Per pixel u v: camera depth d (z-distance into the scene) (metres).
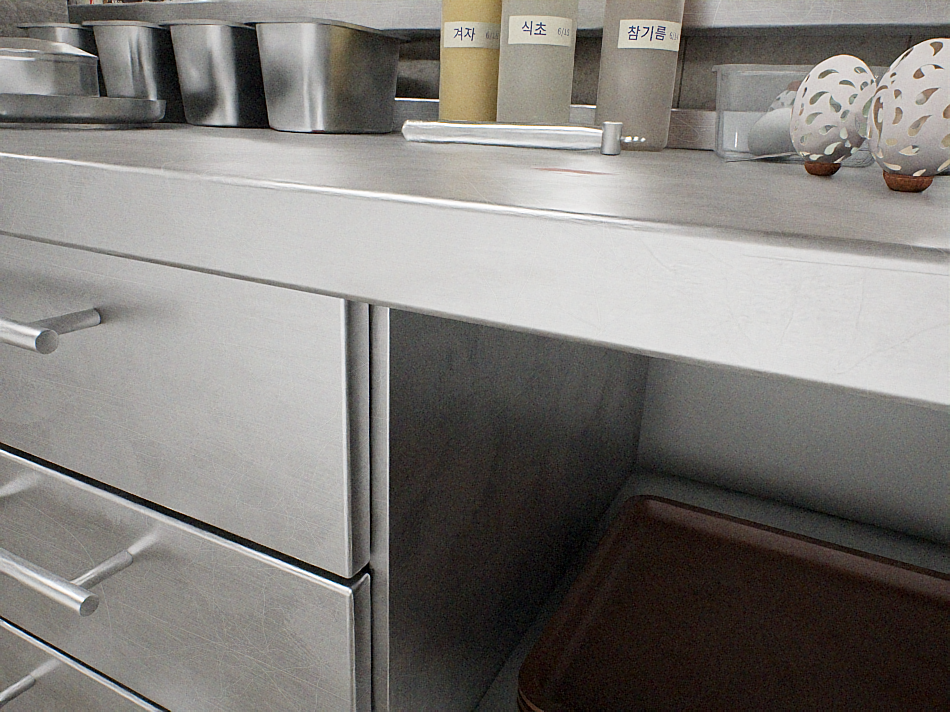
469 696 0.481
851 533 0.732
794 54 0.681
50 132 0.488
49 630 0.481
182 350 0.341
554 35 0.608
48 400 0.406
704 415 0.801
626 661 0.517
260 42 0.667
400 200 0.228
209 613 0.389
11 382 0.419
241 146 0.431
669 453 0.833
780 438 0.769
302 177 0.261
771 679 0.506
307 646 0.358
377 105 0.741
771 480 0.786
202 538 0.374
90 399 0.386
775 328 0.185
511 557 0.506
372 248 0.237
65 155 0.308
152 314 0.344
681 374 0.801
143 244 0.289
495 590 0.489
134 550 0.406
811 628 0.560
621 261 0.199
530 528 0.533
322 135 0.654
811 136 0.394
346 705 0.356
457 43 0.670
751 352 0.190
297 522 0.336
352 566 0.330
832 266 0.175
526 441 0.489
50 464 0.434
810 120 0.424
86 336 0.373
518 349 0.444
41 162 0.305
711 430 0.802
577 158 0.472
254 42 0.724
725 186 0.308
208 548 0.374
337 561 0.330
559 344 0.514
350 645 0.343
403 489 0.343
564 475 0.588
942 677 0.516
